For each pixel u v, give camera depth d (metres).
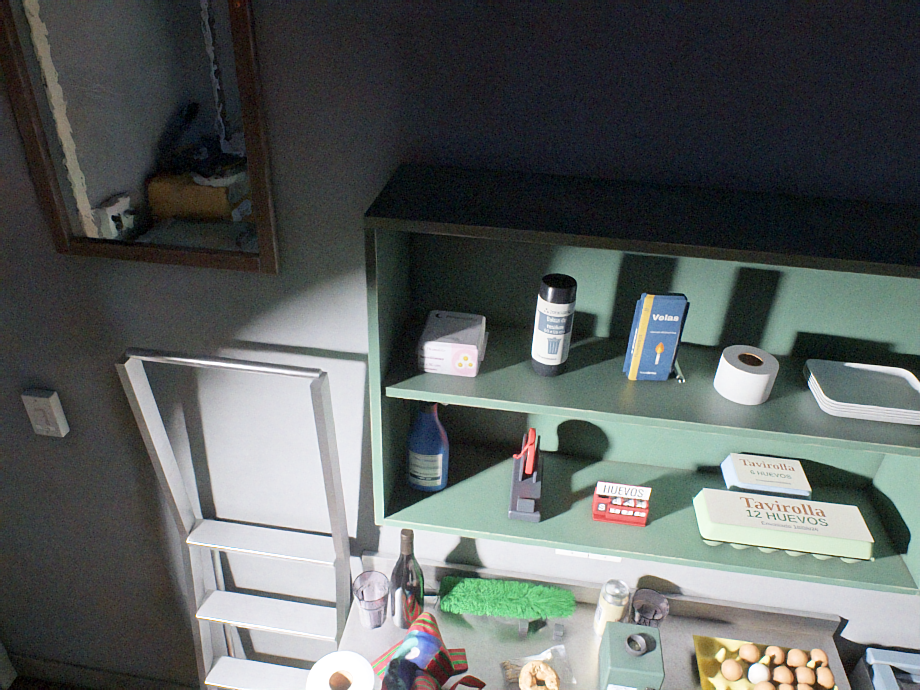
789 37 0.975
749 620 1.617
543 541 1.231
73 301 1.424
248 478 1.633
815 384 1.103
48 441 1.669
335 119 1.137
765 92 1.018
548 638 1.580
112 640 2.122
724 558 1.209
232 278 1.335
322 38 1.070
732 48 0.993
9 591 2.061
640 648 1.444
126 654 2.154
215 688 1.914
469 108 1.095
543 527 1.258
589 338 1.261
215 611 1.748
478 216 0.955
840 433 1.044
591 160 1.111
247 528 1.670
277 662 2.046
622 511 1.266
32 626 2.151
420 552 1.684
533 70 1.050
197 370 1.475
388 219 0.939
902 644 1.612
